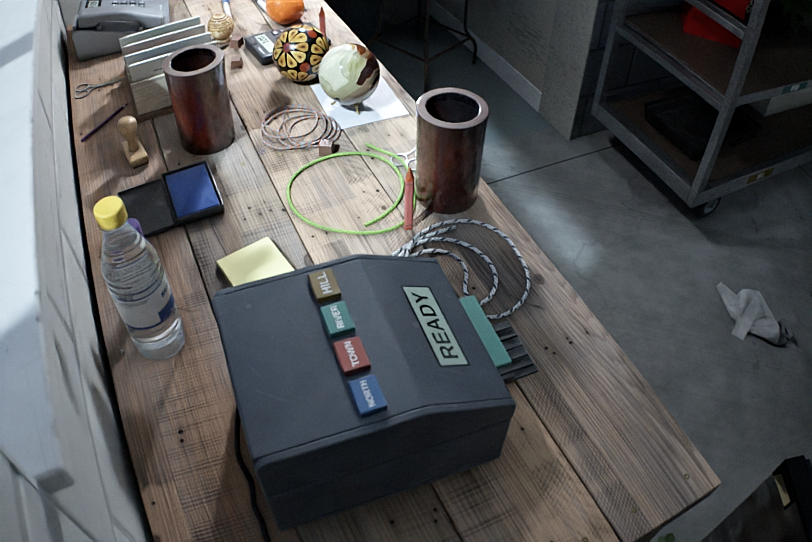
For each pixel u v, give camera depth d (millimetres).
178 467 650
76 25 1144
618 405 711
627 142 2231
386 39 3021
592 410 707
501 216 908
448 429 568
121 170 964
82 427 530
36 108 645
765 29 2136
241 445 671
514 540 609
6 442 368
